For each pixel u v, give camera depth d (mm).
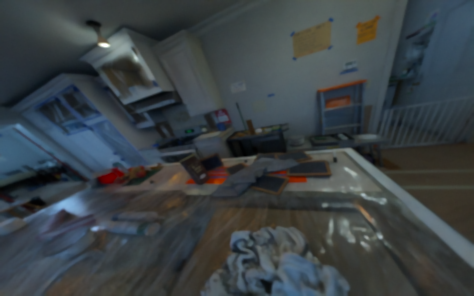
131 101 1825
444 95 1776
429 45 1842
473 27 1419
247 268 282
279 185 550
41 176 4732
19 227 721
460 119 1649
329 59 1488
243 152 2400
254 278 247
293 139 1699
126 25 1282
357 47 1382
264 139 2315
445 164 1423
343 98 1661
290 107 1894
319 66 1545
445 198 1091
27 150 4801
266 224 389
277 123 2083
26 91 2109
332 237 317
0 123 2333
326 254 288
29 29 1080
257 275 250
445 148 1661
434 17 1880
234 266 283
